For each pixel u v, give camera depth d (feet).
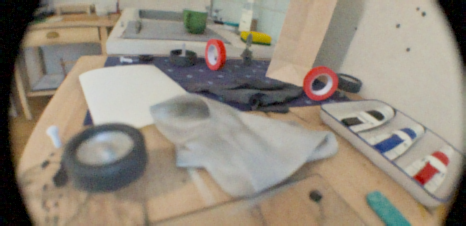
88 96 0.866
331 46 1.768
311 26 1.304
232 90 1.113
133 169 0.450
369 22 1.417
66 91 0.896
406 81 1.236
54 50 5.387
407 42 1.194
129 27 1.955
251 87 1.173
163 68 1.322
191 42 1.806
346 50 1.635
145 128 0.767
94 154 0.458
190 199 0.541
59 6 4.431
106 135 0.512
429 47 1.072
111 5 5.481
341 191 0.651
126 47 1.545
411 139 0.908
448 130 1.019
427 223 0.563
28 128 4.308
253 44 2.178
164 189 0.554
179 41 1.772
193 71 1.360
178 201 0.530
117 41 1.513
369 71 1.474
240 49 1.966
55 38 4.009
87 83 0.947
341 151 0.848
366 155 0.820
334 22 1.704
